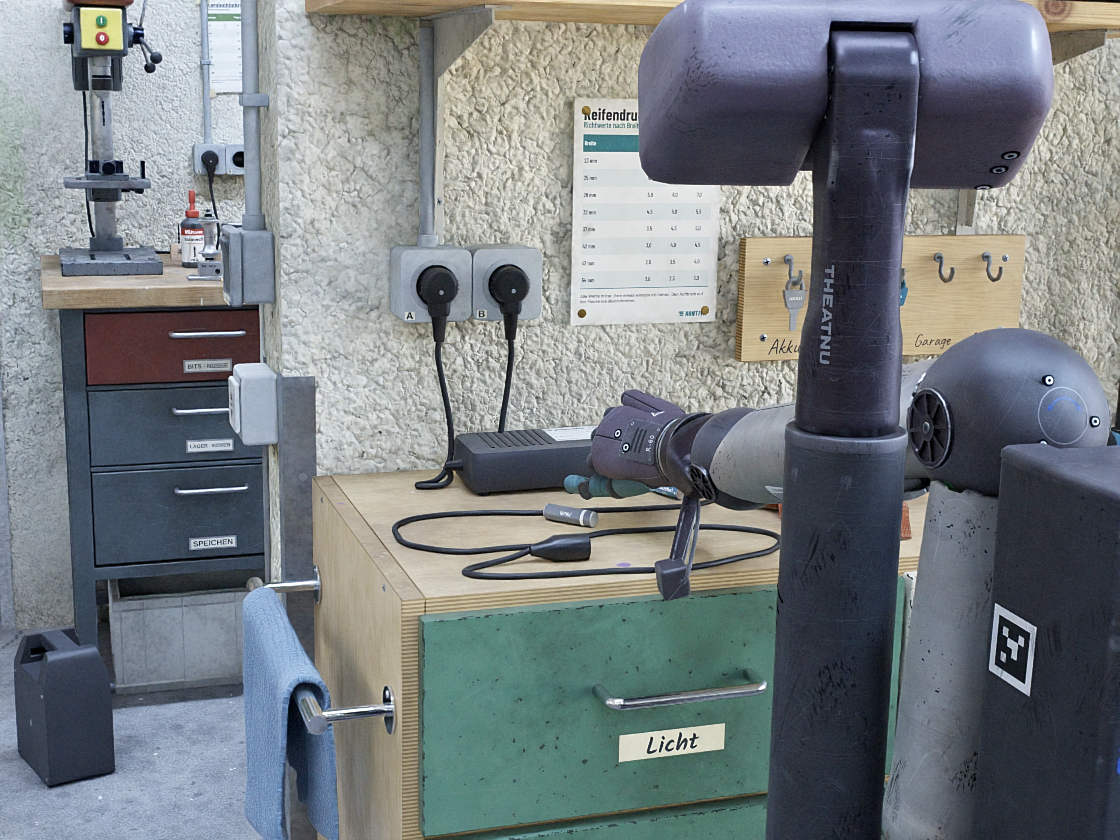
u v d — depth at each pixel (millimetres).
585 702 1192
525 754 1184
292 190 1460
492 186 1519
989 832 727
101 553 3116
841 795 675
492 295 1499
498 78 1500
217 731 3139
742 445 1059
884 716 679
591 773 1206
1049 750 679
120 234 3603
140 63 3540
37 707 2868
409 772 1175
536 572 1202
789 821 686
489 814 1185
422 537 1310
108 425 3070
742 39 624
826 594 658
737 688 1192
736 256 1617
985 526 783
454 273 1474
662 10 1288
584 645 1182
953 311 1693
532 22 1499
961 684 810
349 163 1471
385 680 1217
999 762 717
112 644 3484
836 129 621
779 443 1002
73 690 2858
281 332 1491
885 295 636
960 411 774
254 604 1408
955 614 803
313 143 1456
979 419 768
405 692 1161
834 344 641
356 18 1444
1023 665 694
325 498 1445
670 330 1609
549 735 1188
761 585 1236
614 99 1535
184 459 3131
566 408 1589
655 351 1607
